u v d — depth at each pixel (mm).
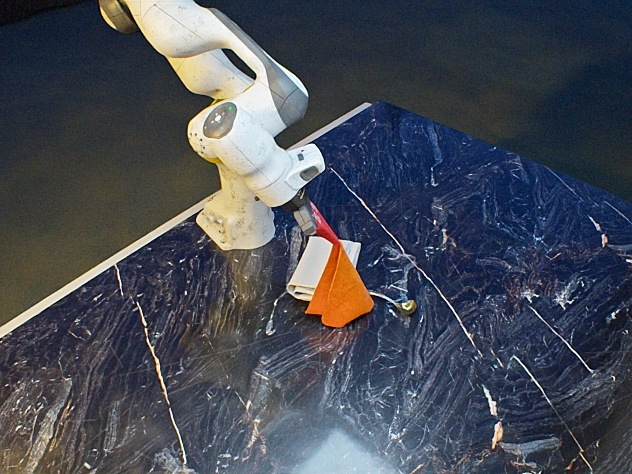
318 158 817
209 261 1233
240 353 1035
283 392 970
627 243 1320
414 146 1655
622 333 1089
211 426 912
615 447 886
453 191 1474
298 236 1310
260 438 897
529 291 1182
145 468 847
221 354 1032
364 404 954
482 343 1066
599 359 1036
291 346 1052
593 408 948
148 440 886
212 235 1290
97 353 1022
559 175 1555
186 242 1282
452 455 879
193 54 887
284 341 1061
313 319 1107
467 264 1246
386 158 1596
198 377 989
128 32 979
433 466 864
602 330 1095
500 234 1335
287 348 1048
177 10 830
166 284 1173
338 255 1001
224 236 1285
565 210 1421
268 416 931
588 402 959
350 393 972
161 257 1239
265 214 1249
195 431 903
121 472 839
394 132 1720
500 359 1036
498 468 860
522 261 1258
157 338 1057
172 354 1028
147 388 966
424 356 1039
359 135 1698
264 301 1142
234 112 744
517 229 1352
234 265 1225
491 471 856
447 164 1581
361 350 1048
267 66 819
